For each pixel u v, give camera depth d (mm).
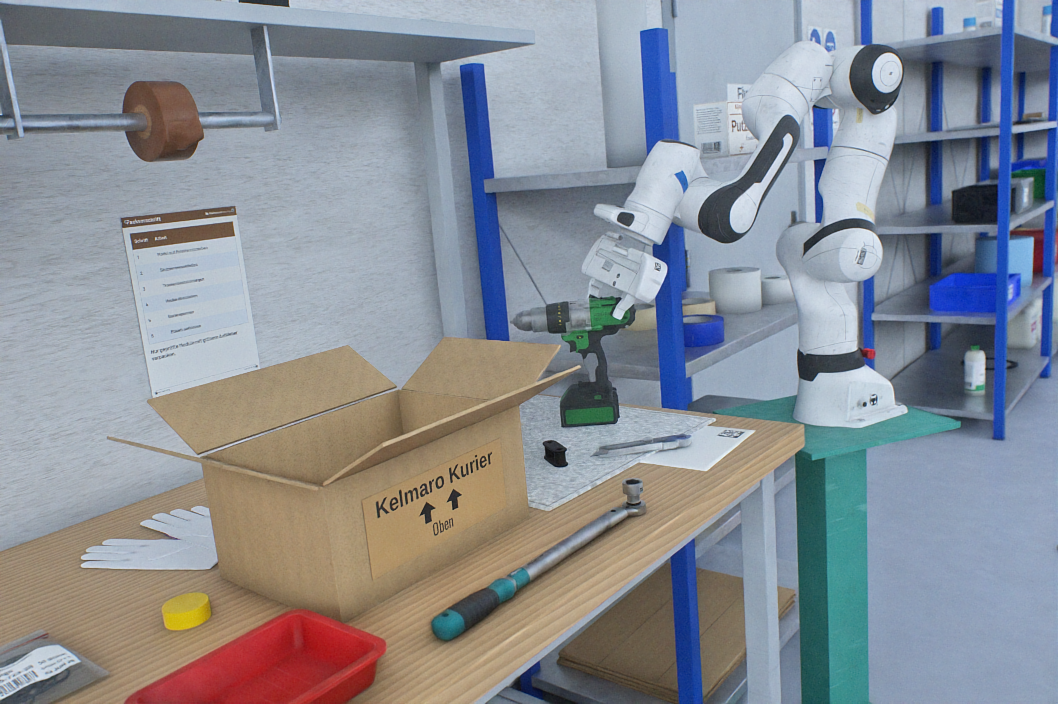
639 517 1185
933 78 4800
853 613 1834
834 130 3809
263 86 1256
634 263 1510
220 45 1363
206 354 1535
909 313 4063
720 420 1572
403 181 1874
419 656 893
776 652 1579
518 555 1103
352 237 1775
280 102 1624
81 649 968
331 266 1738
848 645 1844
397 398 1332
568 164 2327
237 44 1368
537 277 2252
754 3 3125
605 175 1771
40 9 1004
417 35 1439
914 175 4771
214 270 1537
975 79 5697
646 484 1301
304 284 1691
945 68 5125
